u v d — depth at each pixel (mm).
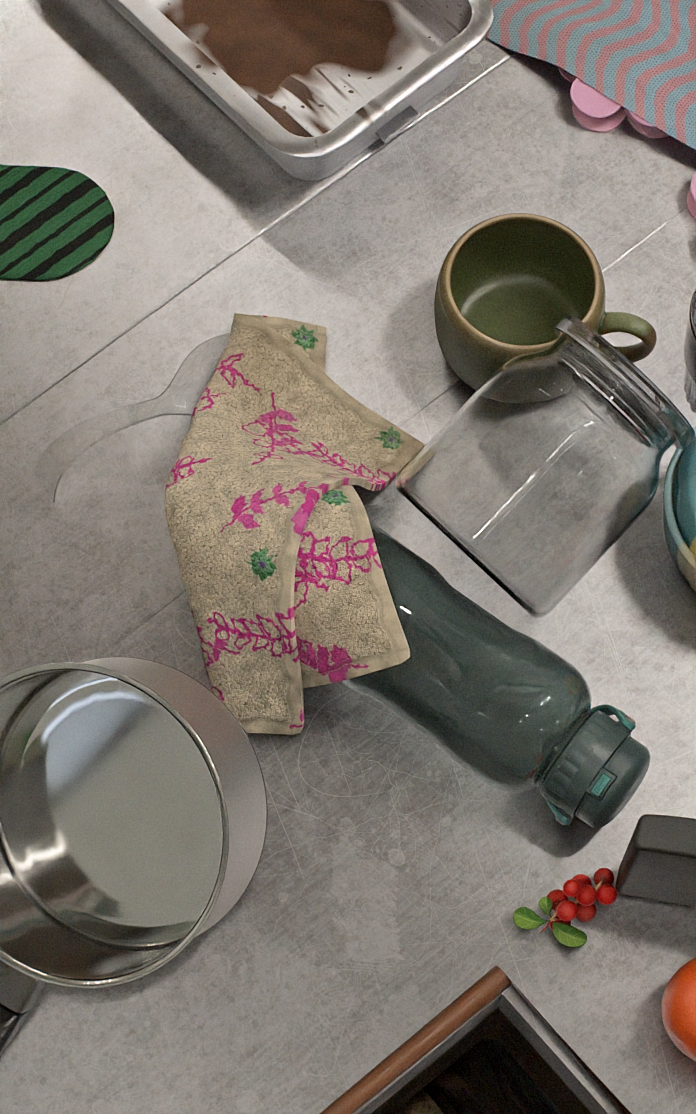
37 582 1381
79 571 1384
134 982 1293
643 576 1382
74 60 1517
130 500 1401
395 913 1307
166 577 1382
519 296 1442
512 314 1437
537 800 1332
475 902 1310
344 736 1346
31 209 1473
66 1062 1276
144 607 1375
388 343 1439
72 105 1504
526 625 1371
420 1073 1335
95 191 1477
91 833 1293
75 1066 1275
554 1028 1283
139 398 1425
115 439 1415
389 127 1475
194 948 1300
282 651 1308
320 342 1433
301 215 1472
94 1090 1270
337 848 1321
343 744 1344
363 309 1448
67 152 1491
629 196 1478
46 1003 1288
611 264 1460
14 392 1427
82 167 1486
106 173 1485
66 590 1379
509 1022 1341
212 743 1213
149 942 1287
